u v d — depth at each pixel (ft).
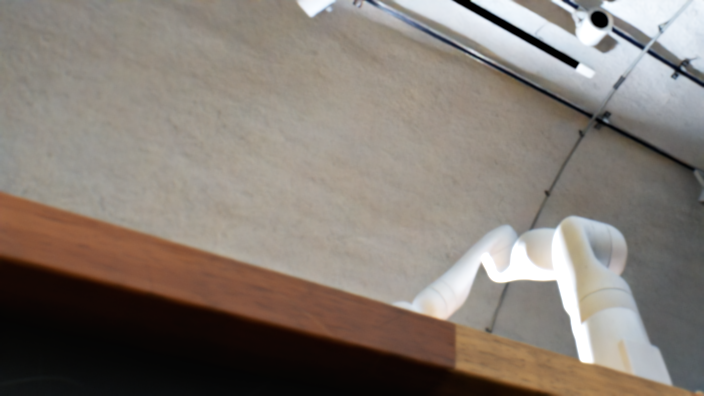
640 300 11.144
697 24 9.307
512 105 9.436
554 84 9.544
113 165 7.345
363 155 8.748
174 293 0.968
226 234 7.859
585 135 10.057
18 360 0.878
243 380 1.048
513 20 8.825
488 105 9.287
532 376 1.293
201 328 0.998
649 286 11.224
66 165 7.118
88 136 7.247
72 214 0.979
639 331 2.099
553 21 8.980
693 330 11.763
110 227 0.999
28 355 0.891
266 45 7.990
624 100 9.923
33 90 6.993
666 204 11.040
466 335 1.278
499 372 1.245
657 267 11.287
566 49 9.289
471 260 3.477
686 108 10.268
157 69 7.555
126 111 7.442
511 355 1.309
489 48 8.985
